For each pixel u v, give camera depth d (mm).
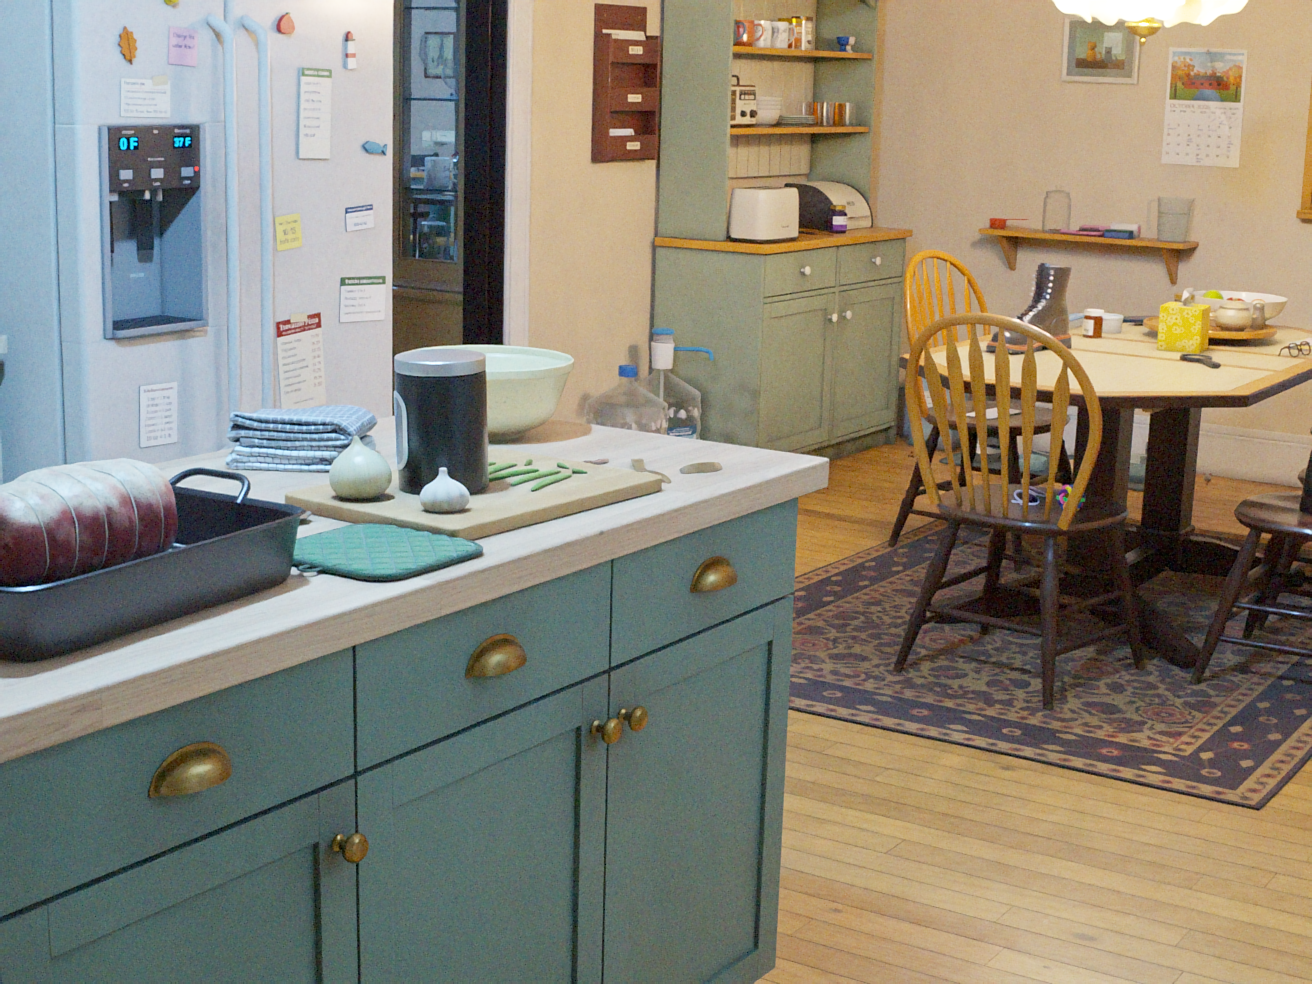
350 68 4177
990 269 7521
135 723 1735
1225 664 4783
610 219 6556
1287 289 6901
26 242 3730
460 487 2246
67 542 1833
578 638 2319
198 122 3849
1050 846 3624
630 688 2434
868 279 7223
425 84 13666
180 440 3939
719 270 6643
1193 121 6972
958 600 5078
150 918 1797
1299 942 3219
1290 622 5176
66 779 1675
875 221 7754
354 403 4370
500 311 6137
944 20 7437
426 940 2166
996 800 3855
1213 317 5431
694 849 2651
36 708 1598
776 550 2701
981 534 6112
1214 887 3444
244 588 1932
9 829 1629
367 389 4400
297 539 2141
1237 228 6961
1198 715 4387
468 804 2195
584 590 2314
